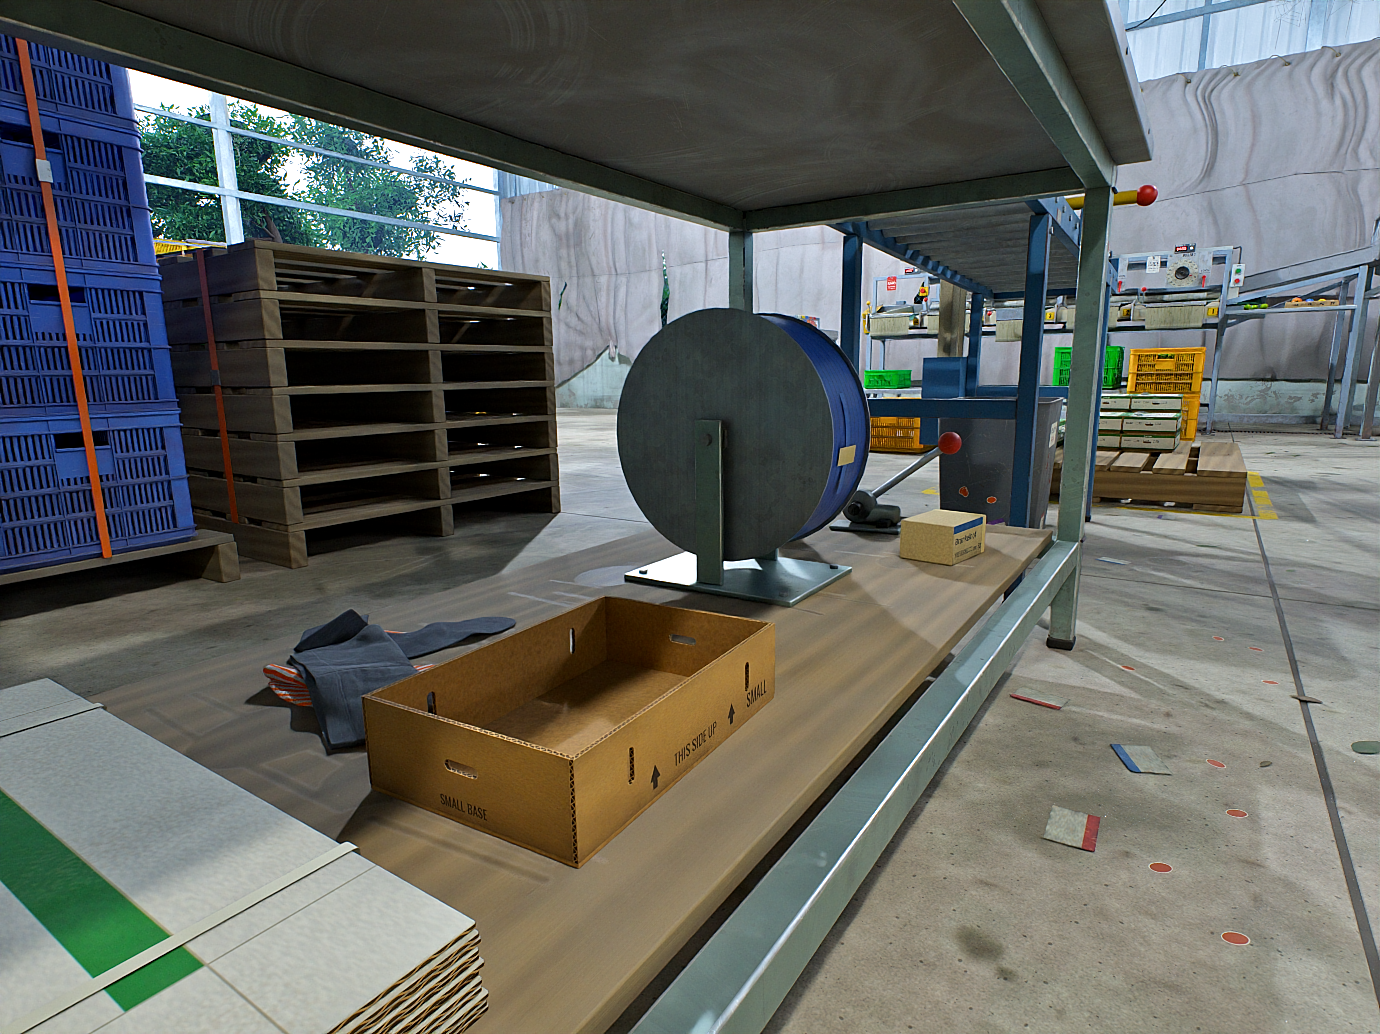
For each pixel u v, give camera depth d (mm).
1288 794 932
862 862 525
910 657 785
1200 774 980
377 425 2306
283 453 2009
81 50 687
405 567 2067
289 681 715
